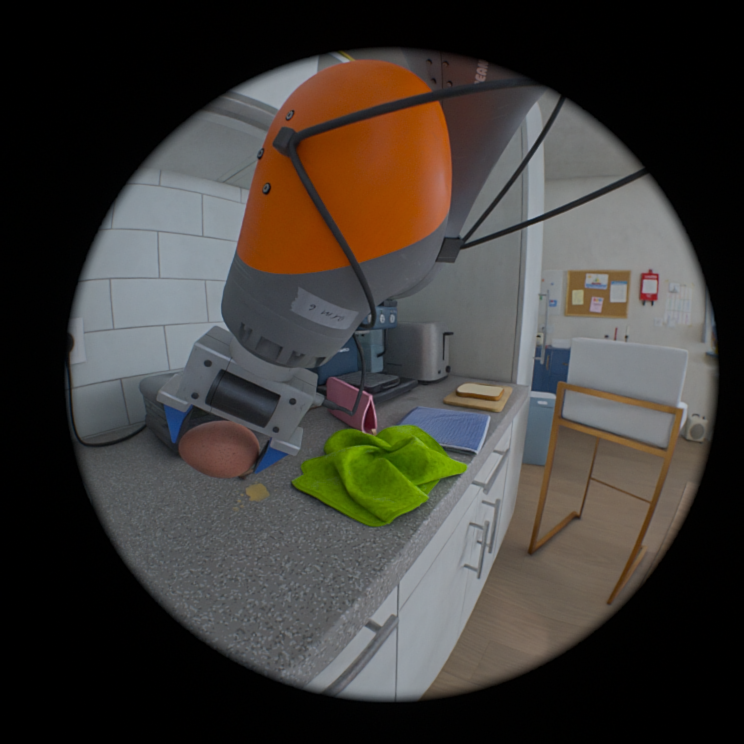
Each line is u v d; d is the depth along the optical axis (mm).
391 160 134
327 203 140
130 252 485
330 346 207
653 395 836
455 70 154
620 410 931
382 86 118
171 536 256
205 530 271
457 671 776
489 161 208
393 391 709
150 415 465
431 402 707
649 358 837
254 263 164
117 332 489
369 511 312
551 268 2955
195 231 586
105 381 480
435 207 165
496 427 552
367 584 222
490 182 828
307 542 267
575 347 1049
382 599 238
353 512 310
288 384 233
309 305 174
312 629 181
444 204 173
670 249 2272
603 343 960
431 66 162
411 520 301
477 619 974
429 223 169
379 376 754
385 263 172
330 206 141
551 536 1361
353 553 255
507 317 880
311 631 179
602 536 1341
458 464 383
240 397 214
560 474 1965
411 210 155
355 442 449
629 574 1037
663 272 2361
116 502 291
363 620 215
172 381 236
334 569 236
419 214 160
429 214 165
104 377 477
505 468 929
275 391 231
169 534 259
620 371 920
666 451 795
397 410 648
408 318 1080
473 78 154
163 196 514
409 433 484
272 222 151
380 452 416
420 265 195
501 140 195
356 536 277
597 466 2041
